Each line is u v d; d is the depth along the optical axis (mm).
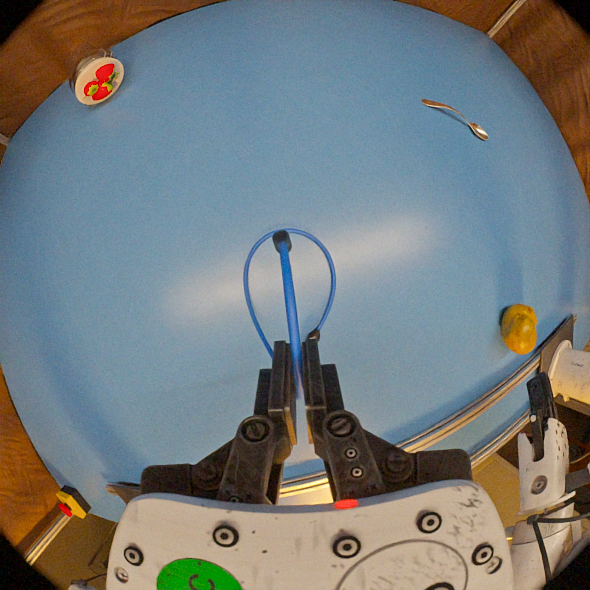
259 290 262
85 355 247
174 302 256
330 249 266
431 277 274
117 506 243
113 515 241
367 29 272
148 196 253
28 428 227
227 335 260
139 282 253
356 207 268
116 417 249
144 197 253
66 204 243
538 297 289
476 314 278
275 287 263
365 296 269
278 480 67
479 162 281
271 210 262
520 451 126
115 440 248
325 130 266
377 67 271
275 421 73
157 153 253
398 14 278
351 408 268
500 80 294
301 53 264
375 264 269
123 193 251
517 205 286
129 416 251
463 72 284
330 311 266
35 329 238
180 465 58
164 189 255
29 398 232
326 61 266
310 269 265
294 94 264
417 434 271
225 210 259
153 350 254
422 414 274
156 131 253
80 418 244
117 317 251
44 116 227
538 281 289
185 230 257
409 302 272
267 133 262
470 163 279
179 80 253
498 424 285
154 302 255
